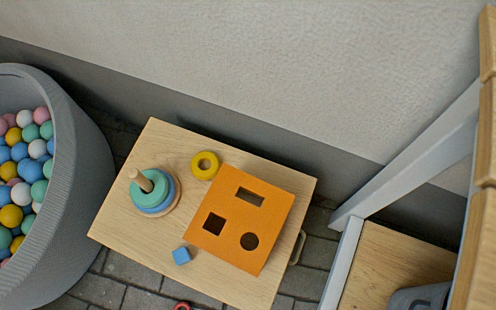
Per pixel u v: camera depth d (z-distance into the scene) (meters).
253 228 0.558
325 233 0.945
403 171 0.449
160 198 0.647
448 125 0.334
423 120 0.459
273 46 0.455
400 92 0.428
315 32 0.397
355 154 0.652
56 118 0.759
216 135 0.876
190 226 0.562
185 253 0.627
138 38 0.575
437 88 0.388
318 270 0.906
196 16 0.459
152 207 0.660
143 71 0.694
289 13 0.385
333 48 0.409
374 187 0.575
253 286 0.631
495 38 0.218
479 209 0.176
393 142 0.550
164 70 0.653
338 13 0.353
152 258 0.656
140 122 1.047
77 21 0.597
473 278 0.156
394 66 0.390
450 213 0.712
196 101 0.729
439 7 0.284
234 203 0.576
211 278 0.639
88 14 0.559
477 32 0.285
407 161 0.440
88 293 0.891
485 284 0.152
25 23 0.690
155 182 0.657
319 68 0.458
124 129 1.093
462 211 0.674
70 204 0.727
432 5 0.287
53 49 0.774
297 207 0.689
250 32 0.447
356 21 0.353
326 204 0.978
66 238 0.737
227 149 0.743
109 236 0.674
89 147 0.844
